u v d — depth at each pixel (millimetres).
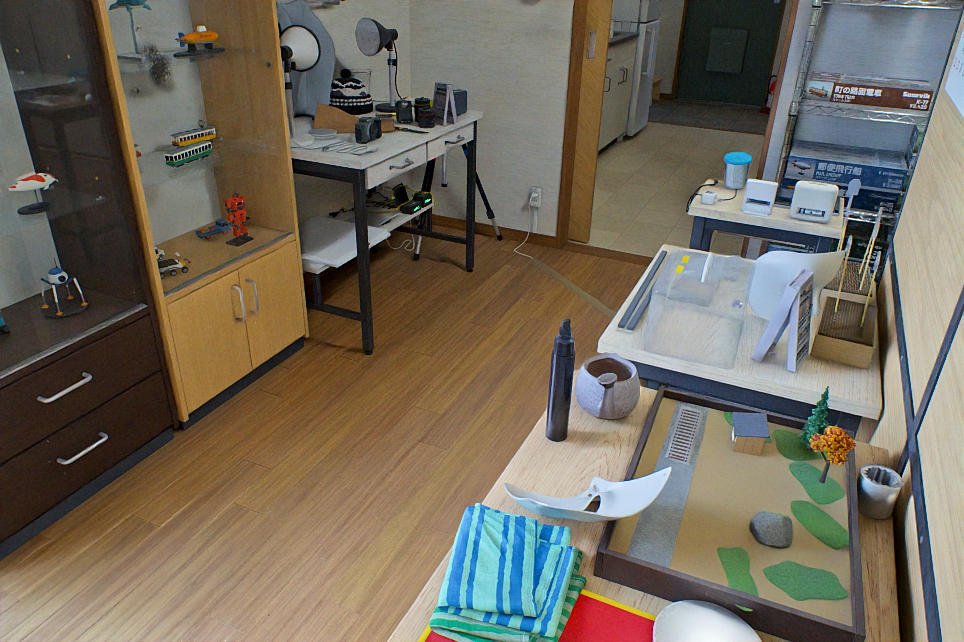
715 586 691
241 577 1678
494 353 2628
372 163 2300
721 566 730
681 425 939
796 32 2745
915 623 683
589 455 923
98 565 1700
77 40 1596
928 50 2592
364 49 2799
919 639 659
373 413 2275
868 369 1189
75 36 1626
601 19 3150
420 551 1763
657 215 4040
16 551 1732
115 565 1701
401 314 2887
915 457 822
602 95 3293
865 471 837
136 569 1692
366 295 2481
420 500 1924
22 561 1706
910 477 837
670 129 5992
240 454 2079
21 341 1619
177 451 2084
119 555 1729
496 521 793
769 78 6700
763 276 1285
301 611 1597
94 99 1683
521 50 3233
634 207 4156
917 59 2617
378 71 3261
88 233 1900
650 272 1506
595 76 3262
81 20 1598
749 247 3156
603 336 1269
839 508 810
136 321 1894
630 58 5189
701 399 982
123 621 1563
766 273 1279
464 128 2881
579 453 926
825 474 840
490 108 3411
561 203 3445
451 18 3312
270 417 2243
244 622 1568
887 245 2667
